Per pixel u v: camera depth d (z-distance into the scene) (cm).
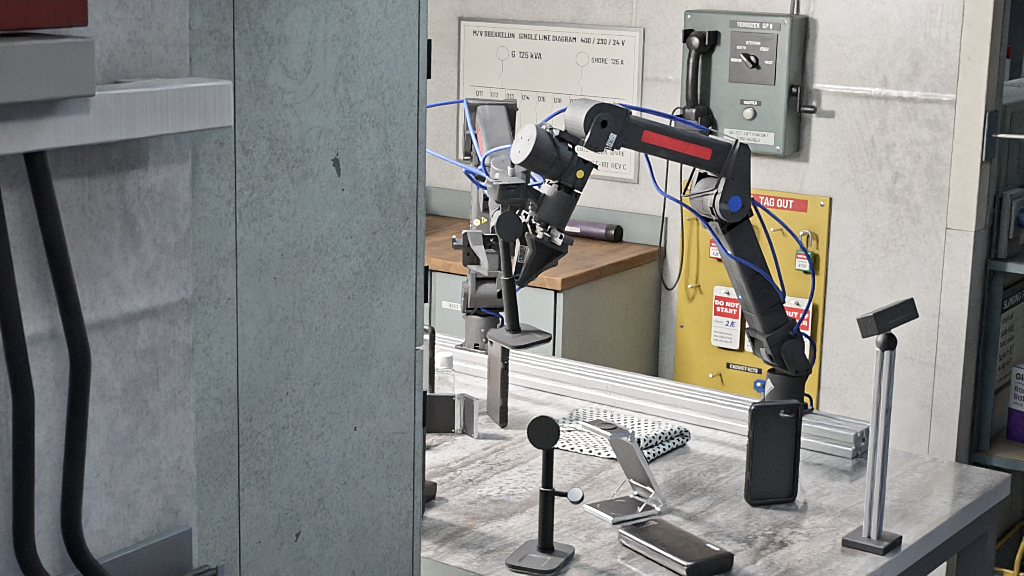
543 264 236.9
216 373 160.7
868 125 355.5
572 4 391.0
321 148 169.3
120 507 145.3
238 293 161.8
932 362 356.2
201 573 149.4
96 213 138.3
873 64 352.7
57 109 124.5
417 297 187.3
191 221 147.8
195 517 153.5
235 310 161.7
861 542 214.4
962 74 342.5
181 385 149.6
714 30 361.0
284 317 168.0
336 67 169.5
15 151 121.7
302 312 170.3
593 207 396.2
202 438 160.3
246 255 162.0
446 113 416.2
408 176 182.3
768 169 370.1
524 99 401.7
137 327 144.0
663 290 390.0
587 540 215.9
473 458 247.9
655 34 380.2
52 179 133.9
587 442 253.3
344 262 174.9
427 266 187.7
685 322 386.7
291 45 163.3
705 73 365.4
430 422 258.9
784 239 369.4
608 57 387.0
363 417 181.4
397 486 188.5
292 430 171.5
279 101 163.0
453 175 418.2
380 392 183.4
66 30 133.0
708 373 385.6
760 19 356.1
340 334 176.0
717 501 231.8
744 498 230.3
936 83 345.8
